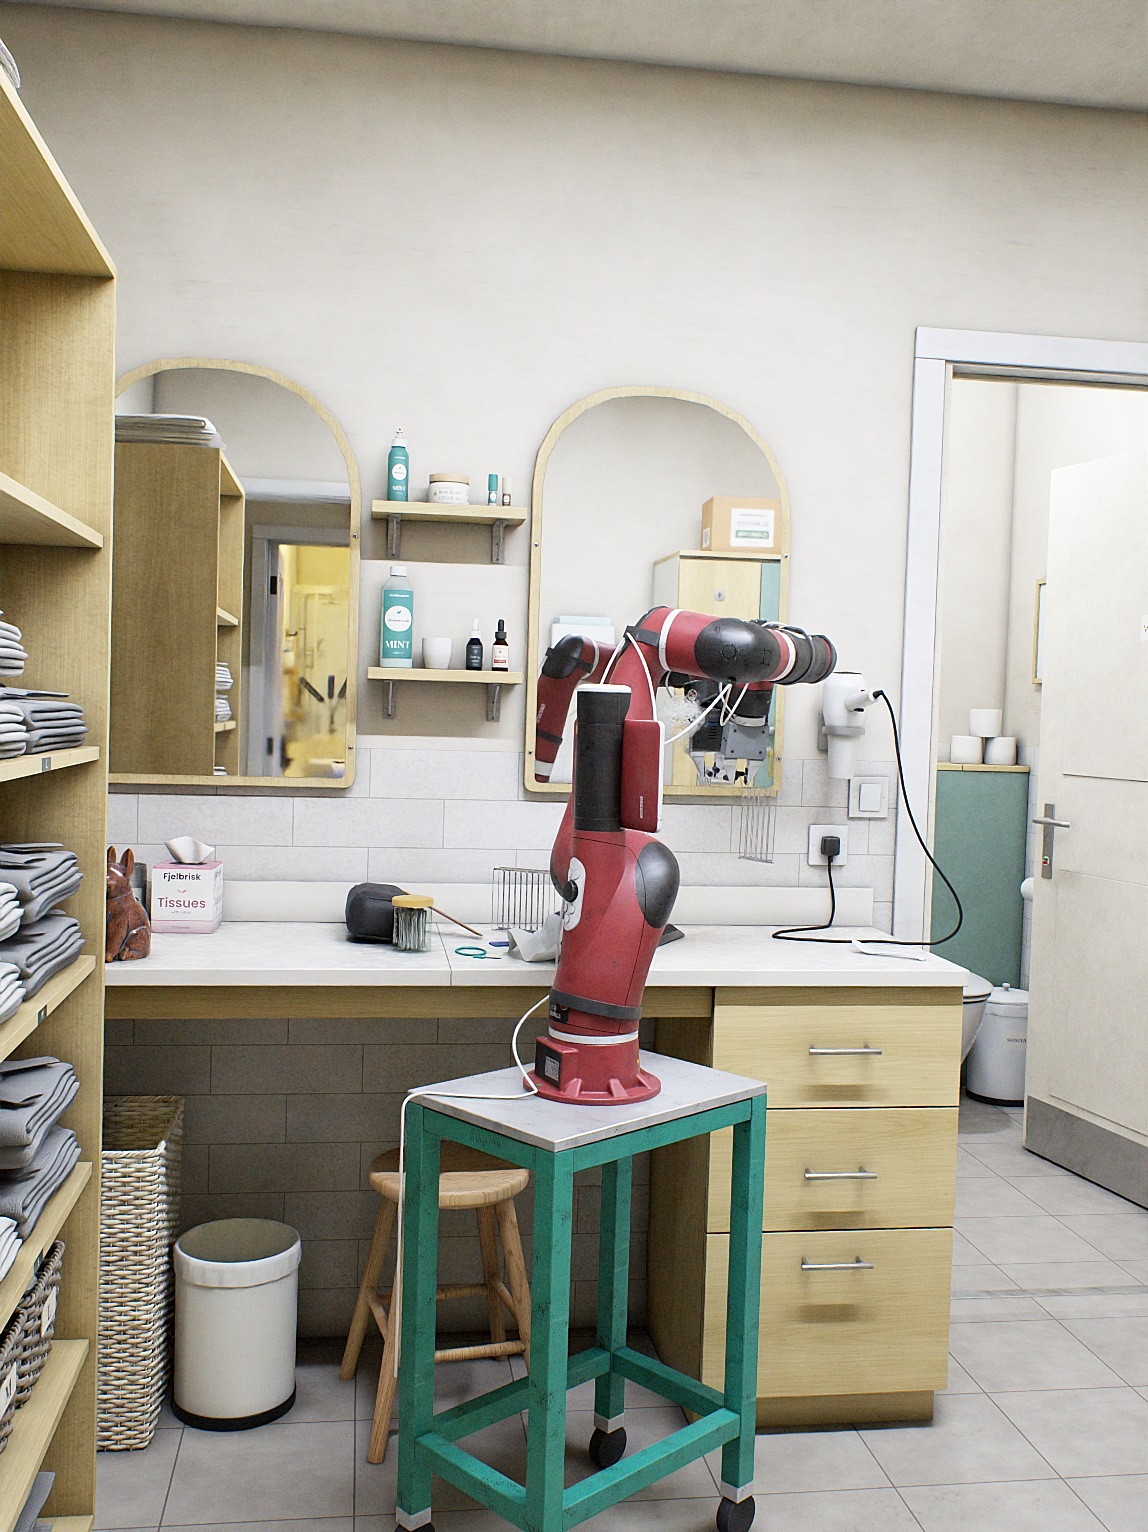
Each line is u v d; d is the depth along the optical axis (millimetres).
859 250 2929
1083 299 3004
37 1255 1692
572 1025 2076
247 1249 2687
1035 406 4957
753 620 2694
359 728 2821
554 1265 1876
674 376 2884
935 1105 2520
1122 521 3869
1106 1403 2682
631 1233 2946
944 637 5098
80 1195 2032
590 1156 1917
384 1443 2401
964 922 4922
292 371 2773
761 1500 2318
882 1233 2515
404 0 2620
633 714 2317
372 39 2769
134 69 2707
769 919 2944
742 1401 2183
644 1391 2675
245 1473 2352
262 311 2760
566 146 2832
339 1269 2861
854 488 2948
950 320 2963
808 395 2926
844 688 2838
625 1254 2394
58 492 1987
